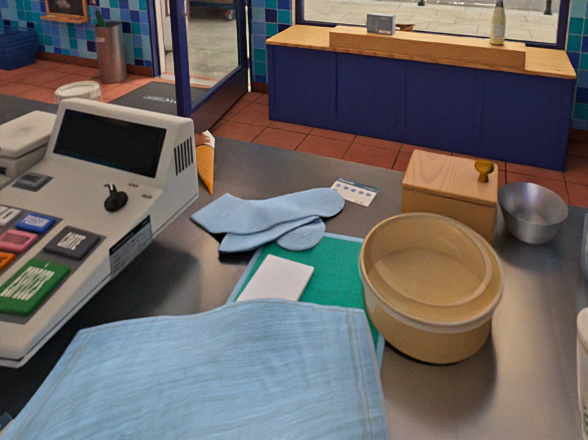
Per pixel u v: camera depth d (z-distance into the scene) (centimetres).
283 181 84.9
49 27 404.4
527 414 47.1
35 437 46.0
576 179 232.6
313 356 50.6
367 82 267.8
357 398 46.4
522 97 239.1
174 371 48.3
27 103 118.7
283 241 68.3
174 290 60.1
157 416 45.0
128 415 45.4
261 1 325.8
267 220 72.0
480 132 250.4
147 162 65.2
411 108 261.5
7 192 65.2
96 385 47.9
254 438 43.7
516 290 60.4
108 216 59.6
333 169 88.8
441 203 69.8
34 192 64.6
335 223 73.5
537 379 49.9
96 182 65.5
